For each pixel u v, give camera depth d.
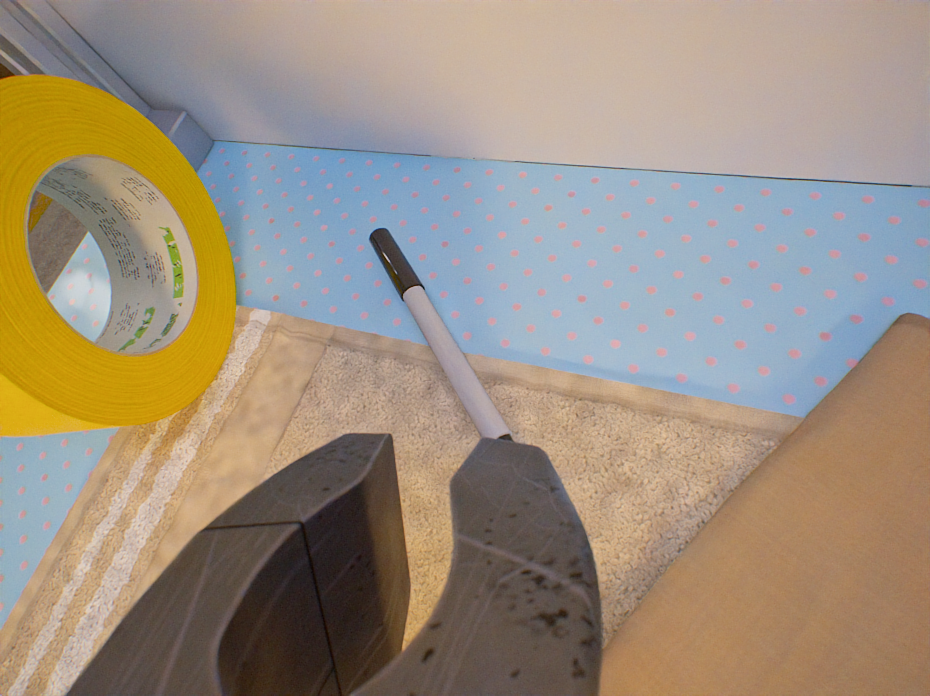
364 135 0.297
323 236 0.292
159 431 0.262
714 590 0.171
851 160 0.216
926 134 0.197
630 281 0.233
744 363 0.207
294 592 0.103
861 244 0.214
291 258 0.292
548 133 0.253
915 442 0.174
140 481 0.253
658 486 0.193
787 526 0.175
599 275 0.239
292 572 0.101
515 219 0.263
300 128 0.310
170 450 0.256
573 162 0.265
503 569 0.089
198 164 0.341
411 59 0.238
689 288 0.225
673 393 0.205
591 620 0.080
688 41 0.192
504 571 0.089
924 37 0.169
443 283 0.259
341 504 0.112
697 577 0.173
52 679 0.224
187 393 0.240
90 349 0.198
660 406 0.204
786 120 0.208
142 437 0.263
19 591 0.251
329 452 0.130
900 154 0.207
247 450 0.244
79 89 0.207
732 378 0.206
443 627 0.079
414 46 0.231
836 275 0.212
